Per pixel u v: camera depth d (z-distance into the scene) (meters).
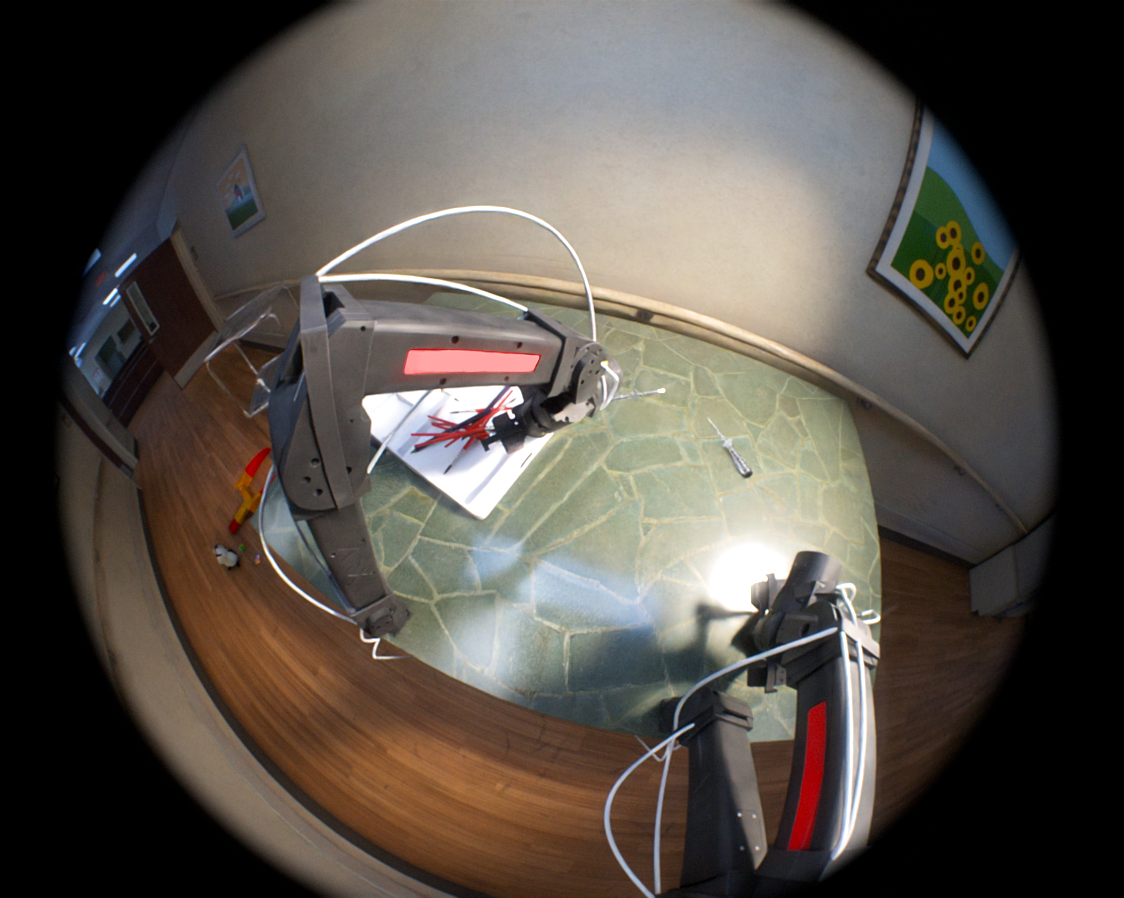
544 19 0.200
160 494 1.235
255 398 1.206
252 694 0.692
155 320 1.262
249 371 2.088
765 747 0.701
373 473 0.534
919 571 1.003
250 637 0.878
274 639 0.914
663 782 0.165
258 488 1.381
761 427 0.602
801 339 0.735
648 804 0.626
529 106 0.459
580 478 0.534
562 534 0.479
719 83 0.269
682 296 0.821
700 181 0.520
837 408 0.651
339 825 0.365
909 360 0.530
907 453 0.757
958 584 0.812
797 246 0.531
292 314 1.576
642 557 0.457
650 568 0.446
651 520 0.491
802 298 0.637
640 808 0.617
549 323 0.276
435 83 0.392
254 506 1.273
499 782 0.707
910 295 0.391
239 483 1.304
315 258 1.095
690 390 0.656
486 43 0.275
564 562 0.454
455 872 0.342
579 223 0.743
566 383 0.307
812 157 0.315
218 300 1.791
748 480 0.529
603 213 0.694
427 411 0.611
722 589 0.421
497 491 0.495
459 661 0.365
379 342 0.142
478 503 0.477
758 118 0.306
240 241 1.028
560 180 0.642
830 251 0.484
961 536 0.758
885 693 0.642
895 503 0.975
